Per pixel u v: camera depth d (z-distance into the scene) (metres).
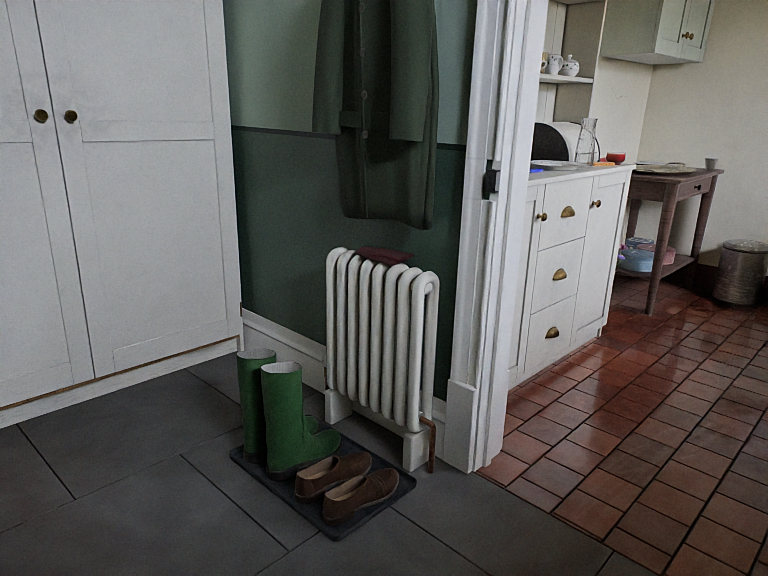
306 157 2.051
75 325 2.015
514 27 1.392
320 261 2.122
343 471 1.705
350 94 1.674
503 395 1.821
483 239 1.576
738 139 3.458
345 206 1.810
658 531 1.576
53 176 1.856
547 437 1.999
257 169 2.282
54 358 1.999
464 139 1.559
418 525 1.566
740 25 3.343
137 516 1.574
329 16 1.608
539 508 1.650
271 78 2.096
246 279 2.521
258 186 2.303
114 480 1.719
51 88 1.797
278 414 1.643
